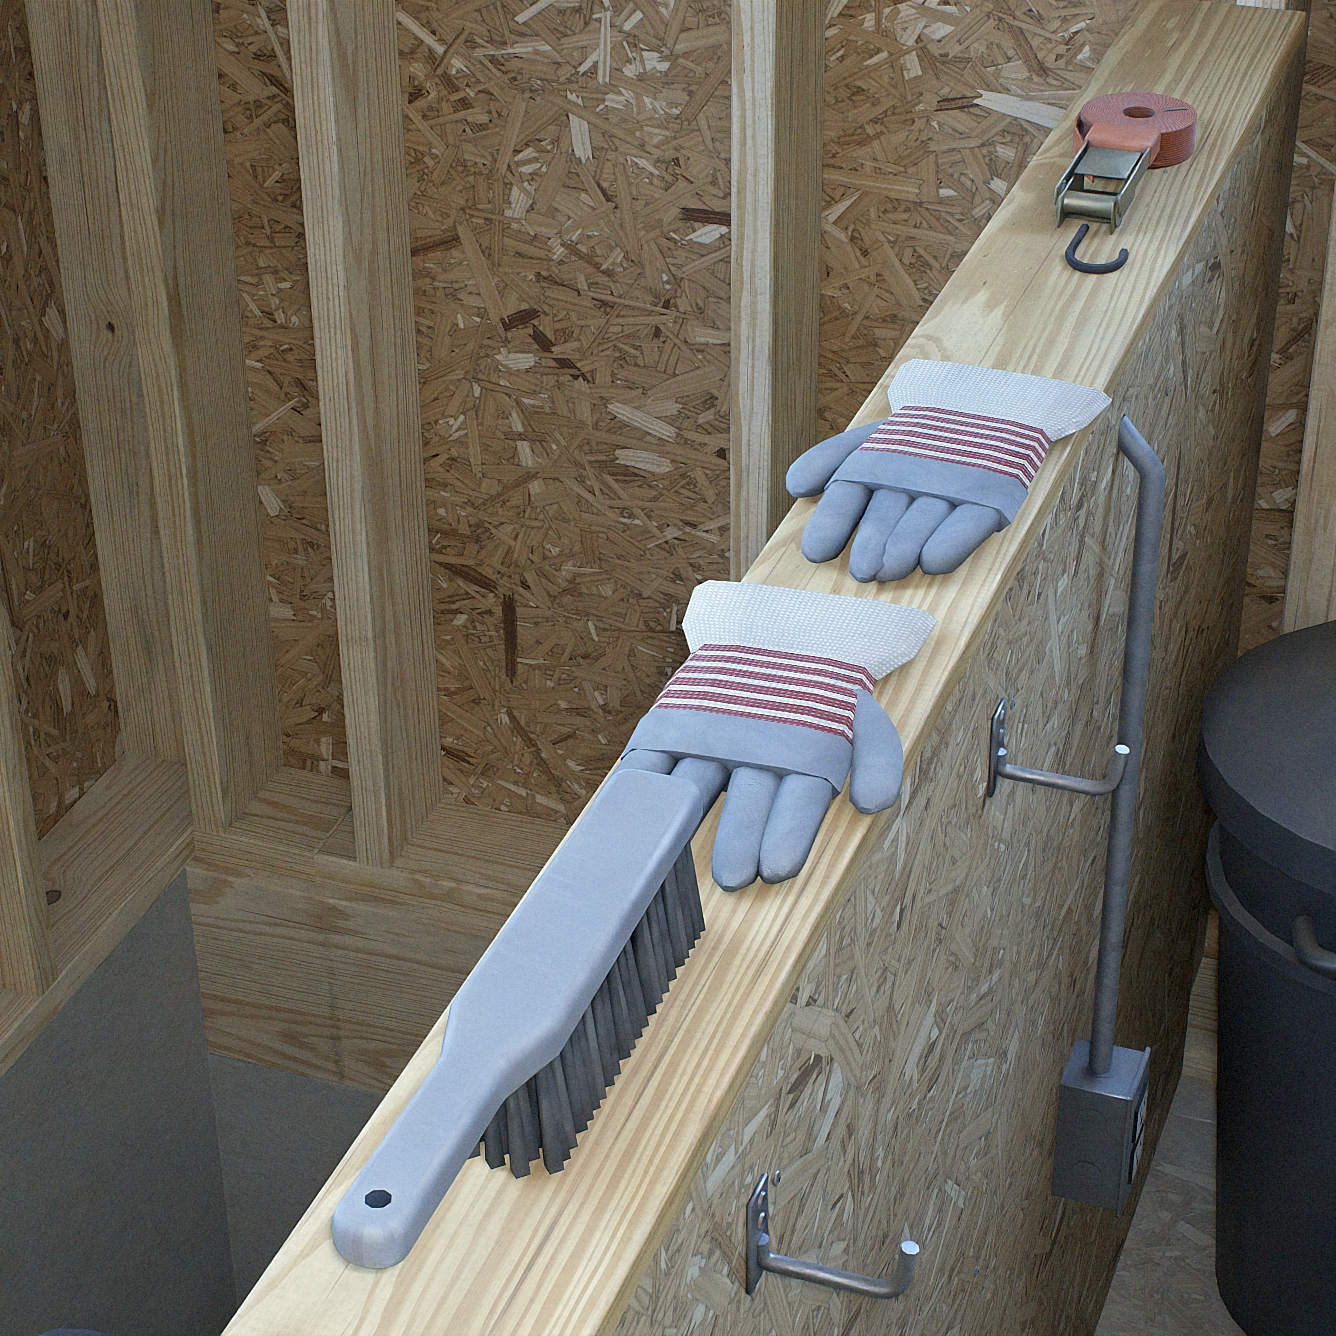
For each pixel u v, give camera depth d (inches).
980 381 63.45
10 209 107.83
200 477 110.72
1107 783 60.26
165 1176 122.36
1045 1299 83.22
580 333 106.65
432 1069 40.16
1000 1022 67.77
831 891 48.46
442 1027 45.40
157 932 117.56
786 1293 51.57
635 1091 44.05
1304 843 81.51
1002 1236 73.71
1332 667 86.85
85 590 118.19
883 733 51.39
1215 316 80.46
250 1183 127.42
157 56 102.03
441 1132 38.96
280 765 122.24
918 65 96.66
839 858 49.18
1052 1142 79.08
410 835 117.60
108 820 119.31
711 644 54.04
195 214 106.67
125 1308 121.01
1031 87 95.65
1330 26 91.15
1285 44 83.05
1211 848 89.29
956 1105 64.25
